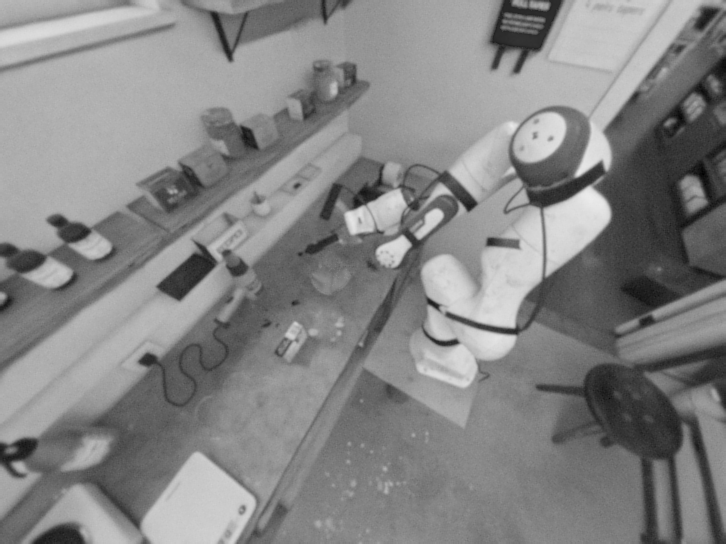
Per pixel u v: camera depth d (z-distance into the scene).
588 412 1.539
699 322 1.321
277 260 1.054
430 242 1.822
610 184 2.850
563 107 0.346
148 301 0.805
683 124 3.237
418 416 1.499
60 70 0.481
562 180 0.364
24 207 0.510
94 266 0.547
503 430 1.478
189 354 0.828
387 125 1.331
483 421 1.502
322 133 1.264
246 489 0.639
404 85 1.152
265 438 0.702
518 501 1.301
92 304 0.682
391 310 1.498
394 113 1.267
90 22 0.499
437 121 1.196
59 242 0.576
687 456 1.247
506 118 1.055
